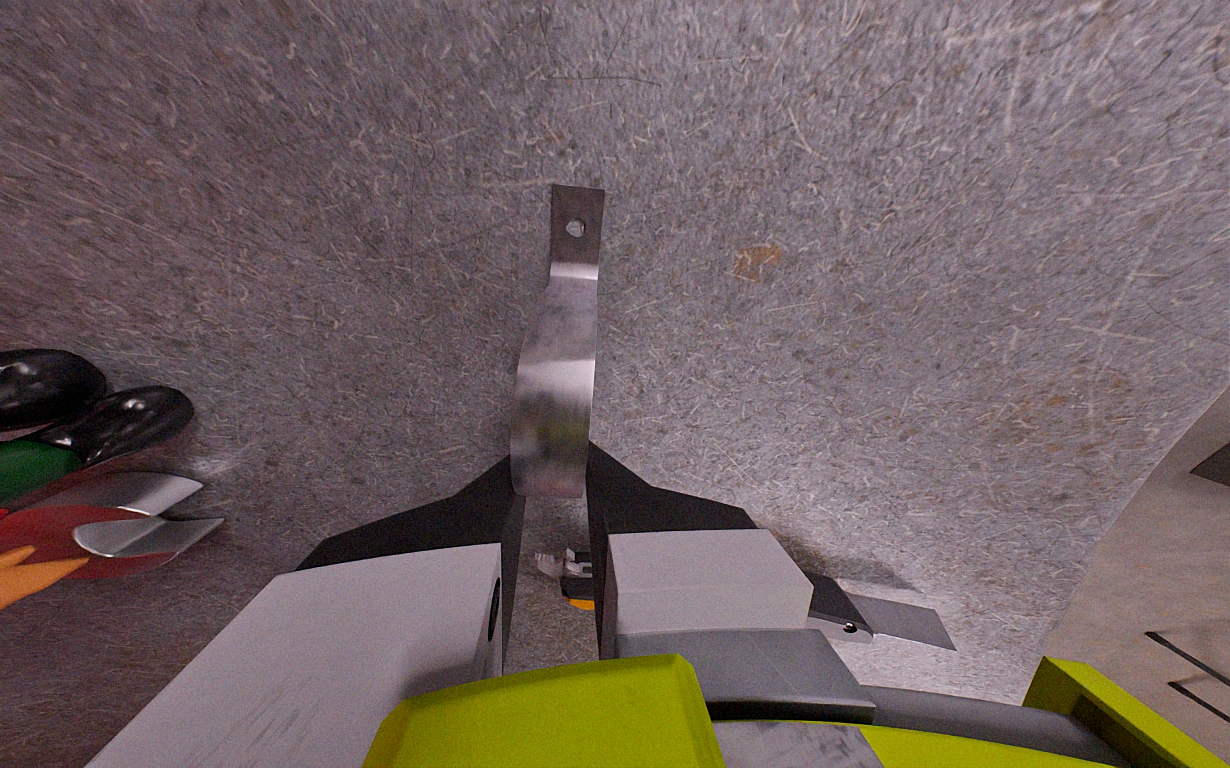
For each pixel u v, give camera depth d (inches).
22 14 3.86
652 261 4.59
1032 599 7.51
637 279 4.70
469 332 5.13
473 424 5.98
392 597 2.13
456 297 4.88
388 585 2.20
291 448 6.23
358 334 5.18
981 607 7.75
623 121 3.88
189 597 7.82
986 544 6.97
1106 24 3.78
